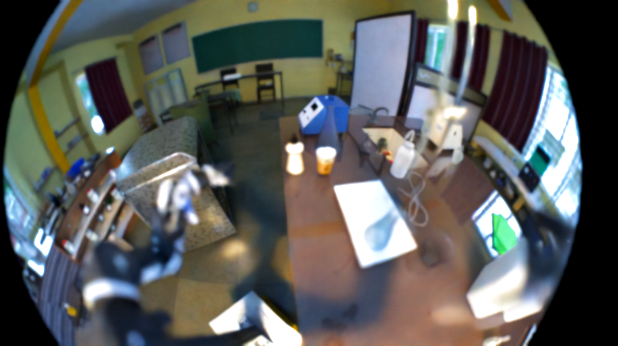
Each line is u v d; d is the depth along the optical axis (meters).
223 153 2.447
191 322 0.769
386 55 1.425
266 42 3.444
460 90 0.194
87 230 0.722
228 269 1.165
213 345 0.193
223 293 1.004
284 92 4.542
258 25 3.073
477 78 1.202
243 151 2.449
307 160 0.752
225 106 2.480
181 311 0.821
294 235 0.480
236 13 2.735
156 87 2.692
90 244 0.754
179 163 0.789
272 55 3.723
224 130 3.082
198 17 2.556
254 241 1.372
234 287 1.051
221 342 0.227
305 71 4.141
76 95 1.017
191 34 2.859
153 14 1.768
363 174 0.666
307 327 0.279
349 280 0.363
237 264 1.204
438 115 0.247
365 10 2.769
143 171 0.680
